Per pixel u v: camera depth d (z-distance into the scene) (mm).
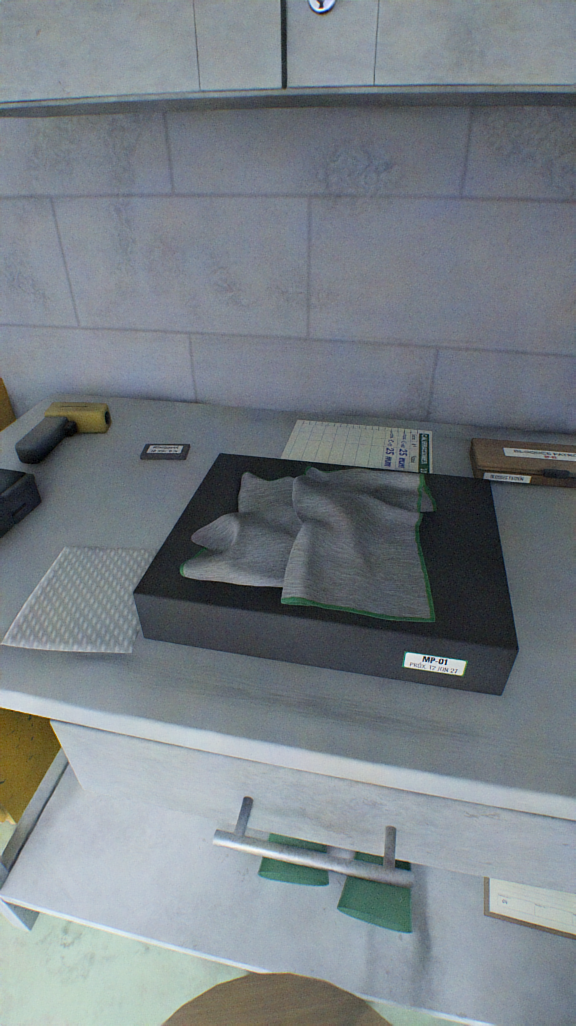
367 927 871
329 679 468
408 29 384
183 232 787
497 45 379
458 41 382
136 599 466
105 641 505
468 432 838
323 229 746
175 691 460
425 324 792
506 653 410
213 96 455
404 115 650
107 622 524
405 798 423
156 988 958
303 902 903
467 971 819
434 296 767
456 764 403
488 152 654
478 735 422
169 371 926
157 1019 921
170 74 431
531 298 741
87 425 837
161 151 729
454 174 675
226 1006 480
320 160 697
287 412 903
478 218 698
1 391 1008
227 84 427
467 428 849
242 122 690
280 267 788
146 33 418
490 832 428
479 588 460
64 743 494
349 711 442
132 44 424
